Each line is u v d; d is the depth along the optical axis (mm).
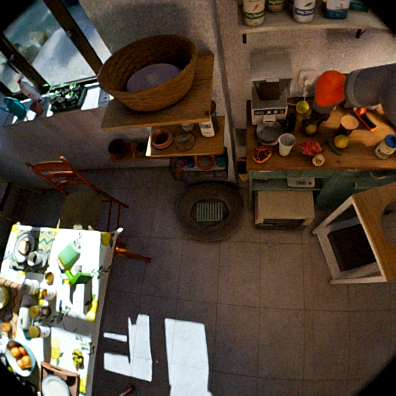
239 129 1655
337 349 1419
